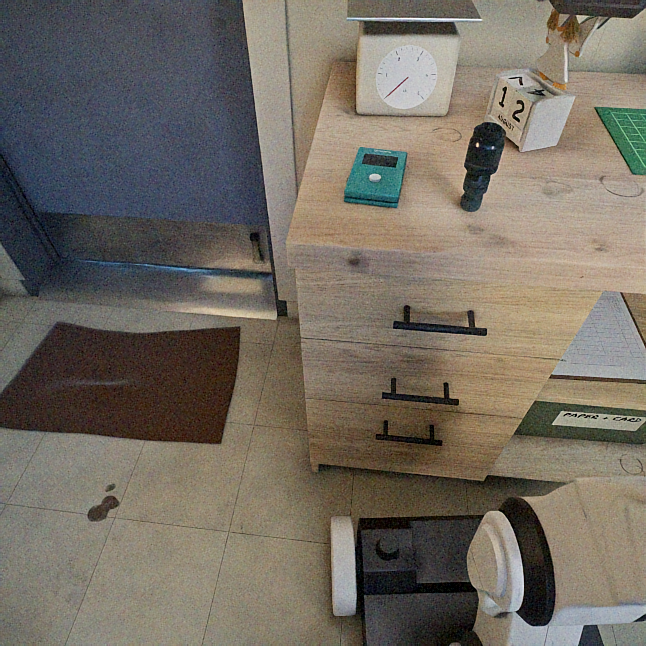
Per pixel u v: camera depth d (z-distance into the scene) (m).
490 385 0.846
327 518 1.204
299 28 0.959
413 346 0.786
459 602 0.929
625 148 0.734
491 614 0.672
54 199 1.597
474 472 1.126
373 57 0.739
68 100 1.318
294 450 1.328
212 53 1.180
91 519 1.205
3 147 1.461
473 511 1.212
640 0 0.546
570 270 0.575
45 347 1.570
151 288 1.718
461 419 0.947
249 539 1.172
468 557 0.649
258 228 1.592
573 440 1.213
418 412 0.945
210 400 1.430
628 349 0.976
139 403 1.421
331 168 0.706
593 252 0.577
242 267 1.741
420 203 0.646
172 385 1.467
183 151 1.401
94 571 1.125
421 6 0.719
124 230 1.667
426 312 0.720
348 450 1.112
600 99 0.855
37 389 1.459
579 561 0.454
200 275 1.761
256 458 1.313
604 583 0.413
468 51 0.956
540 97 0.690
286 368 1.513
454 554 0.968
